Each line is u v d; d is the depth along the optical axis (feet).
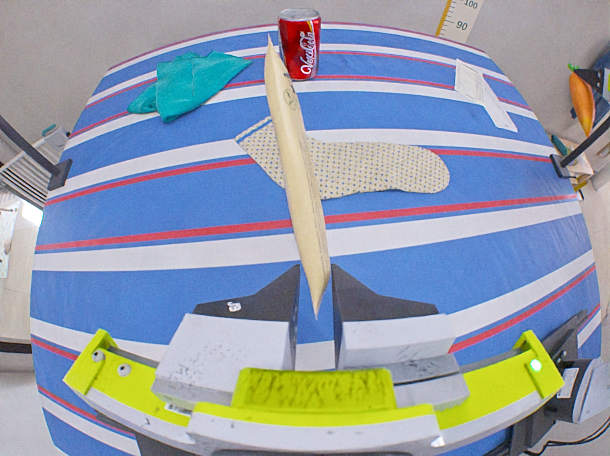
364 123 1.072
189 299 0.784
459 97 1.204
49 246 0.836
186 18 1.540
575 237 0.857
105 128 1.119
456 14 1.512
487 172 0.992
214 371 0.182
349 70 1.237
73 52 1.299
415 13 1.626
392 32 1.501
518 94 1.336
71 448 0.411
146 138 1.060
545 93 2.187
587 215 4.066
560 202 0.946
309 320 0.767
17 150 2.011
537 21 1.114
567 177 1.002
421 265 0.830
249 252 0.850
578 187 3.624
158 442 0.465
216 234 0.873
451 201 0.927
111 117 1.154
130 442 0.530
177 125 1.082
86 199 0.936
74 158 1.047
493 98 1.241
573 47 1.092
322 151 0.992
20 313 2.966
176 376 0.171
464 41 1.826
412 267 0.828
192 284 0.804
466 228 0.882
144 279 0.804
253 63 1.266
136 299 0.774
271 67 0.369
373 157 0.980
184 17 1.522
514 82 2.211
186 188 0.945
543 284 0.772
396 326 0.227
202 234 0.873
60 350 0.645
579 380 0.313
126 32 1.430
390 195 0.933
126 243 0.855
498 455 0.426
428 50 1.420
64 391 0.562
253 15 1.675
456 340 0.721
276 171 0.955
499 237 0.866
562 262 0.805
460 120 1.119
